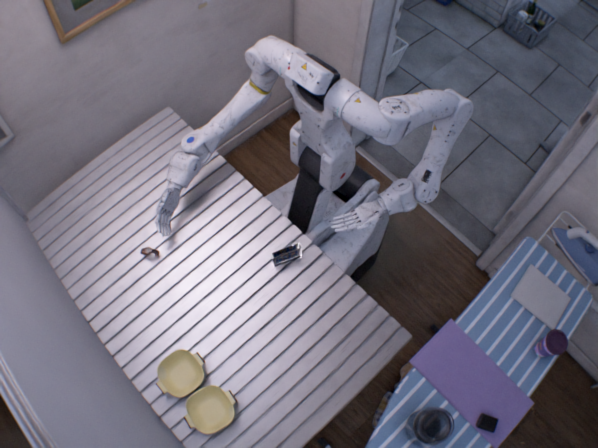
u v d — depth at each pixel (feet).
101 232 5.273
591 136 4.569
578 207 5.430
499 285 4.799
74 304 4.767
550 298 4.723
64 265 5.059
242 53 7.265
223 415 4.390
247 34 7.004
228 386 4.551
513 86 10.263
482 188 8.878
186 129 5.988
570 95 10.302
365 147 9.199
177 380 4.527
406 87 10.012
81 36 4.767
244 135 9.011
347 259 6.748
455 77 10.255
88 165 5.701
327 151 4.918
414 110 3.972
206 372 4.605
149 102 6.507
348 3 6.308
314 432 4.372
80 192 5.526
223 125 5.187
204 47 6.528
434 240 8.324
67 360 2.903
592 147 4.649
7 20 3.834
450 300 7.814
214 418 4.372
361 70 7.138
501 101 9.998
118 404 3.291
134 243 5.226
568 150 5.571
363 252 7.070
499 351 4.468
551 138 9.589
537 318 4.633
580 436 6.680
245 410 4.484
